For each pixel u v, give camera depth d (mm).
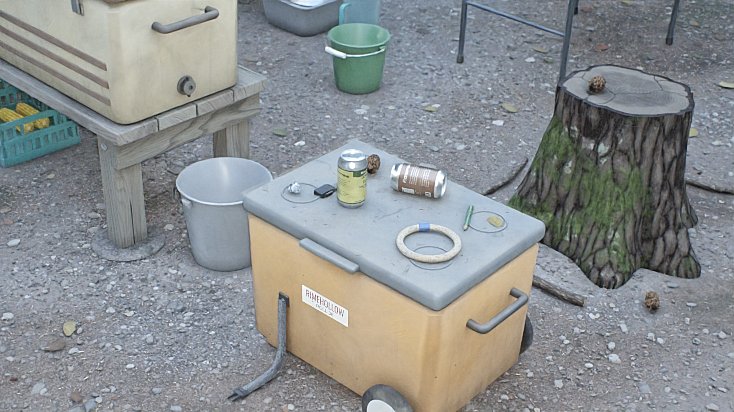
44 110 3642
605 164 2884
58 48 2826
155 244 3012
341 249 2267
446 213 2389
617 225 2905
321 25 4382
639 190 2899
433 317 2163
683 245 2962
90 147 3511
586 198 2956
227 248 2865
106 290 2826
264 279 2503
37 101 3669
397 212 2386
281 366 2550
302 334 2488
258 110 3116
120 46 2642
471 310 2246
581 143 2926
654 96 2931
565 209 3019
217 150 3175
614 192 2888
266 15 4466
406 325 2215
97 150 3491
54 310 2747
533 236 2342
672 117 2831
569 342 2708
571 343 2702
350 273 2241
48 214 3139
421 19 4582
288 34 4389
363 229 2321
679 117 2833
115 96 2719
